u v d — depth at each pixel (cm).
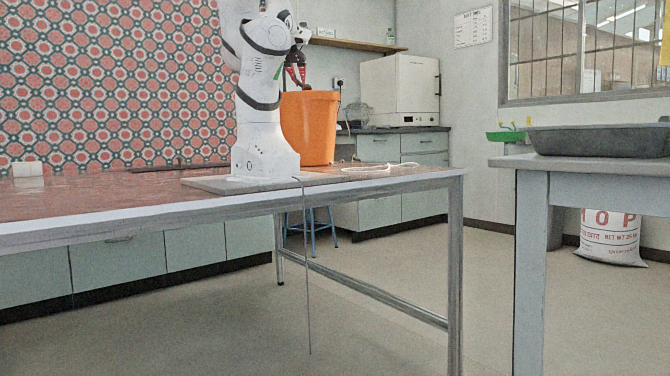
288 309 207.7
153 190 102.1
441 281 238.8
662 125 38.9
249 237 265.3
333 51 372.0
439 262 273.0
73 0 176.8
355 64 387.9
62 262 205.8
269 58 98.4
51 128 176.0
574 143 46.3
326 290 231.1
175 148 205.6
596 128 43.2
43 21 171.5
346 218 331.3
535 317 49.5
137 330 190.1
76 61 179.2
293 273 261.1
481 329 180.3
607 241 253.9
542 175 47.2
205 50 210.2
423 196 360.4
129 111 192.6
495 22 329.8
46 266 202.0
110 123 188.5
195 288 240.7
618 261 252.5
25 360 166.8
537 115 310.6
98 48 183.5
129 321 199.8
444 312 198.3
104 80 185.8
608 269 248.8
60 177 148.2
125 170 171.2
